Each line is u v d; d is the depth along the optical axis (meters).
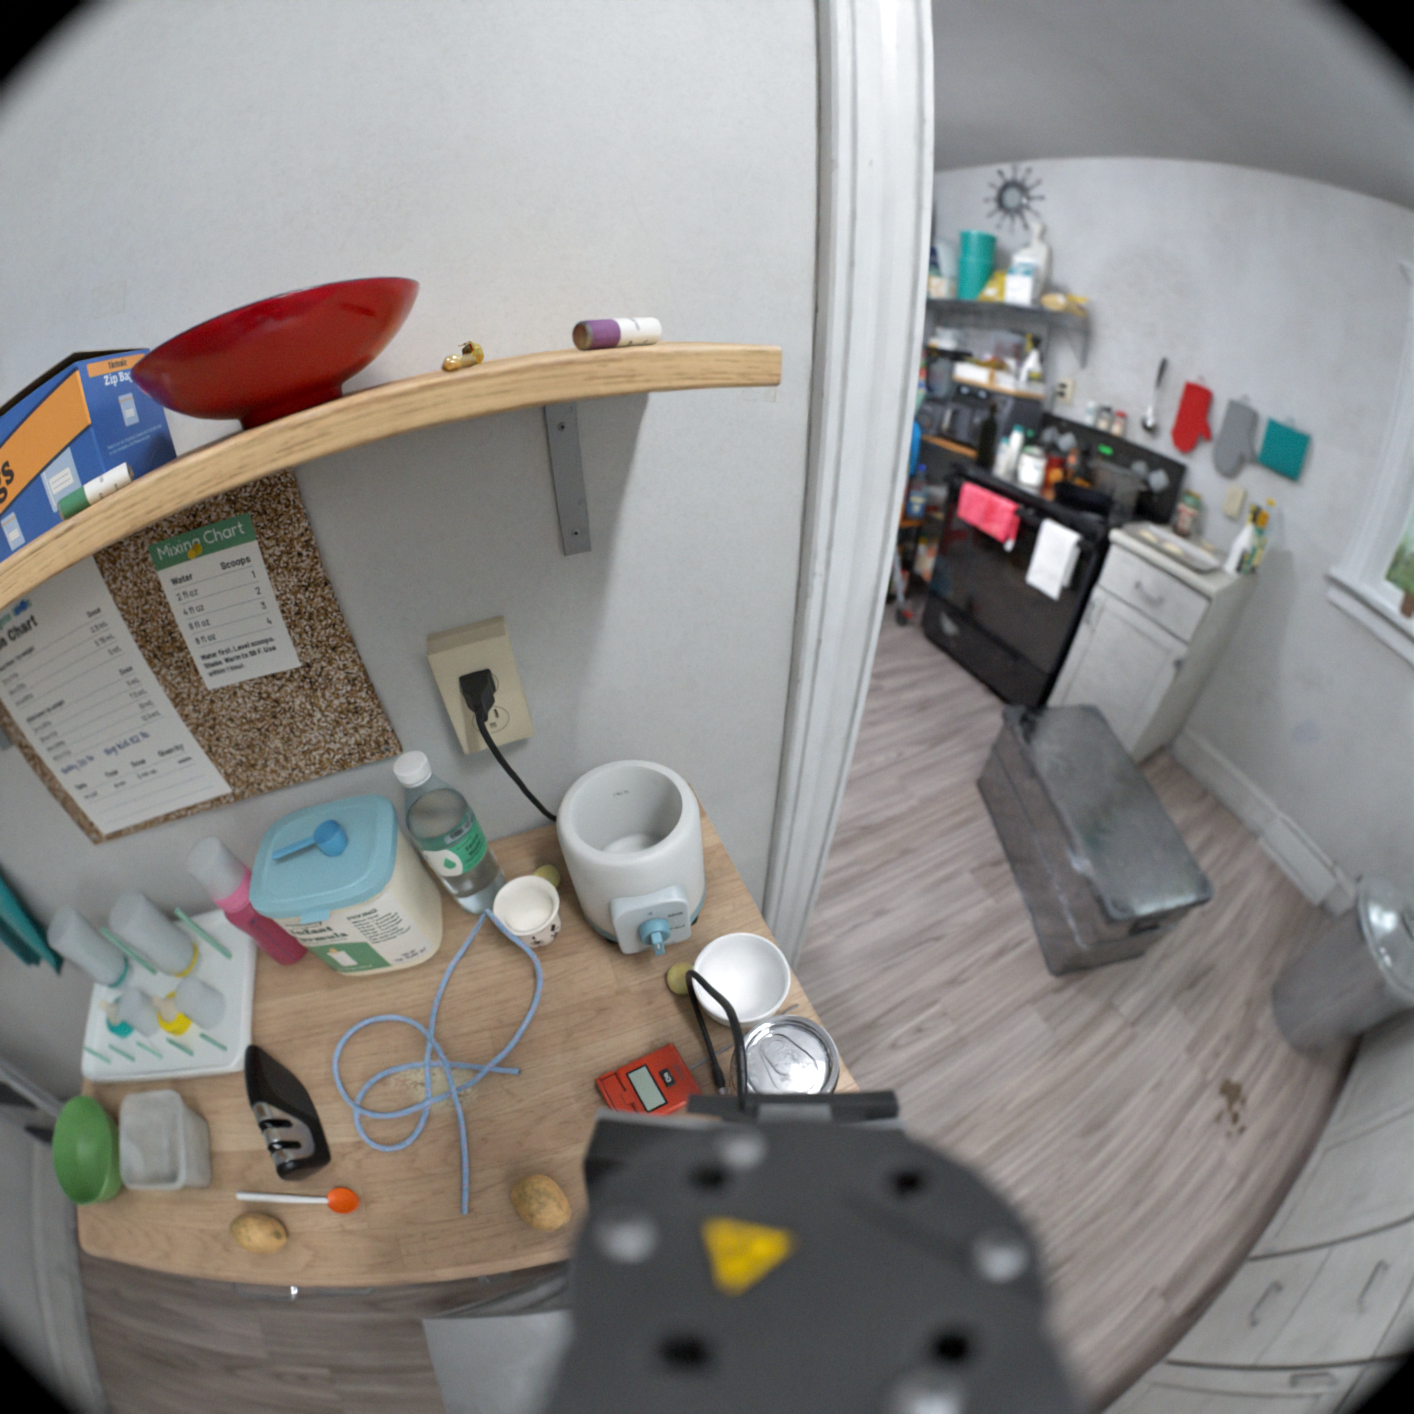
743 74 0.221
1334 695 1.109
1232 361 1.110
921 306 0.380
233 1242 0.201
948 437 2.277
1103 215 1.253
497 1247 0.269
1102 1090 0.947
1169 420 1.472
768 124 0.257
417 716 0.466
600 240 0.288
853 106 0.245
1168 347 1.330
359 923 0.393
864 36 0.196
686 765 0.655
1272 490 1.168
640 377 0.199
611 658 0.519
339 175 0.184
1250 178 0.612
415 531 0.369
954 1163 0.057
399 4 0.103
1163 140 0.736
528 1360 0.218
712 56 0.206
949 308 2.094
